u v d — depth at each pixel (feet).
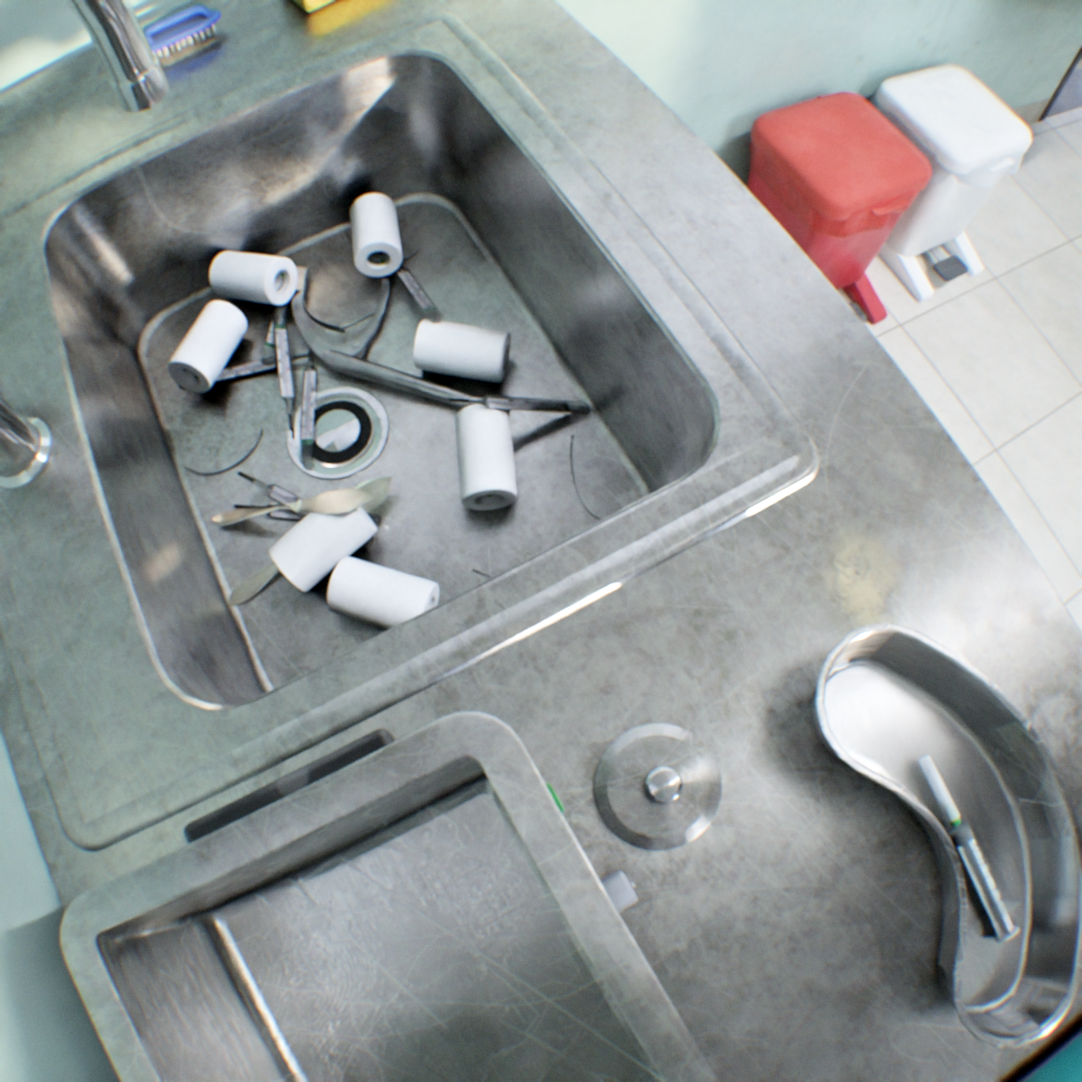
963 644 1.425
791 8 3.661
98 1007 0.676
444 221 2.489
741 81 4.070
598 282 1.848
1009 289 5.333
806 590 1.470
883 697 1.392
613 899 1.111
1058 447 4.865
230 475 2.185
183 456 2.210
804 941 1.248
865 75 4.472
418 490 2.159
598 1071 0.934
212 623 1.858
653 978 0.695
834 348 1.656
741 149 4.666
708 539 1.508
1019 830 1.291
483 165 2.142
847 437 1.581
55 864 1.297
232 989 0.940
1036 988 1.134
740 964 1.238
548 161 1.843
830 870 1.290
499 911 1.016
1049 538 4.636
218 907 1.001
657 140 1.879
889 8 3.937
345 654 1.439
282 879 1.020
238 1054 0.839
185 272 2.315
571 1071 0.935
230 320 2.222
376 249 2.275
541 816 0.752
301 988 0.976
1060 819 1.191
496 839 1.050
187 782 1.346
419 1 2.127
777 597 1.466
